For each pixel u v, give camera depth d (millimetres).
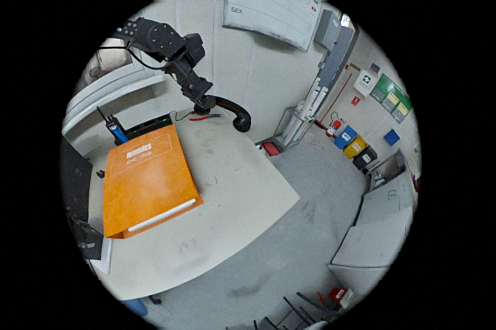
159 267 184
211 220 278
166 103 490
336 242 858
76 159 179
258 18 326
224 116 558
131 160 260
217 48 407
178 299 475
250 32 395
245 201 321
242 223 284
